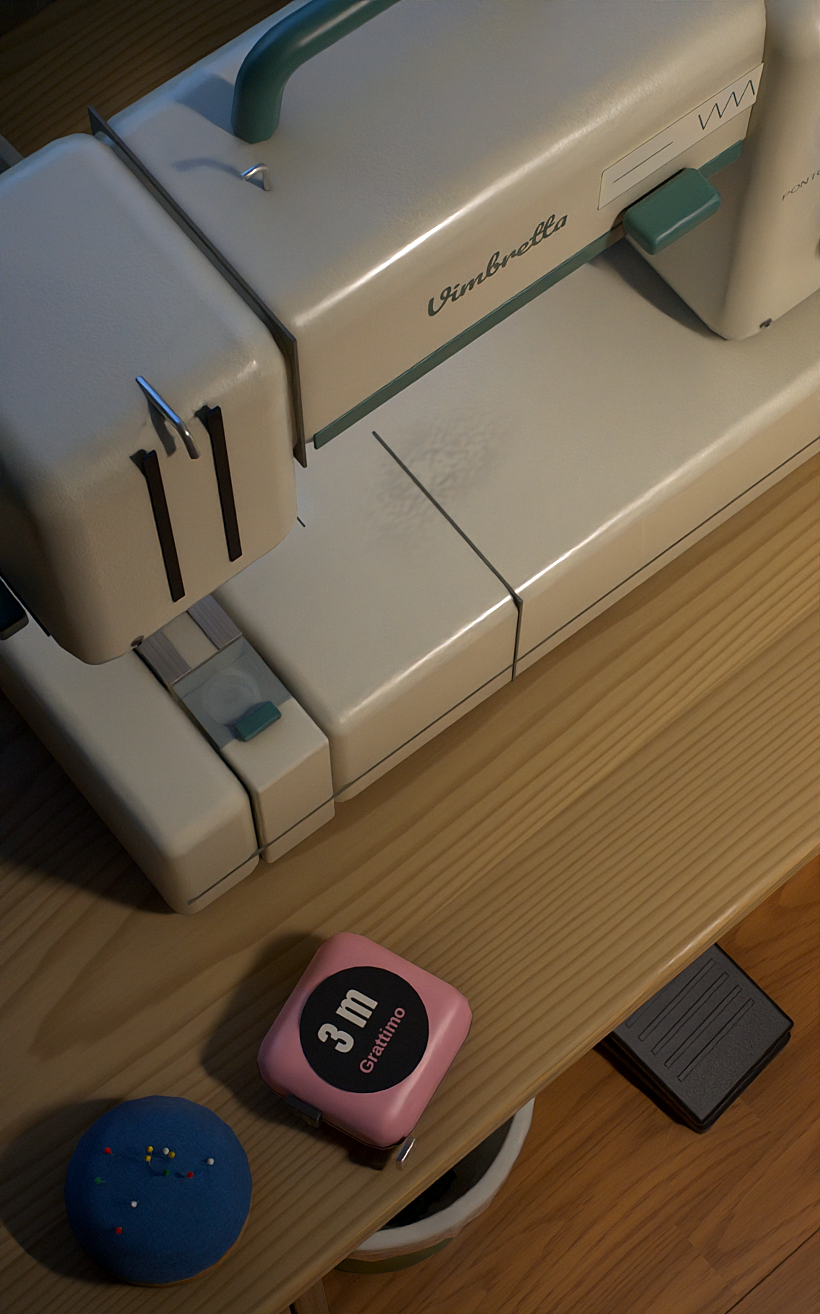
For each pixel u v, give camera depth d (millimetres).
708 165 814
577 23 757
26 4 1181
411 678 892
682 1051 1633
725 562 1003
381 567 905
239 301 719
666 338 941
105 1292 894
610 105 750
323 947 915
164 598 782
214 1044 928
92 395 702
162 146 739
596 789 967
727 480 954
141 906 947
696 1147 1657
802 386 936
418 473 919
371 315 736
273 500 779
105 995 934
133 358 707
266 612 897
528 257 778
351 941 912
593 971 940
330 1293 1619
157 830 867
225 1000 934
